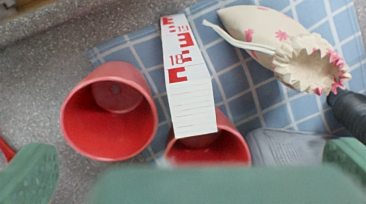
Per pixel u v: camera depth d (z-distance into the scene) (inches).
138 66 18.20
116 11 16.98
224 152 19.05
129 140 16.79
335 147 5.19
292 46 11.66
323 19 17.86
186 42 12.29
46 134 19.52
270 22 13.76
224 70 18.64
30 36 16.55
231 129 15.83
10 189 4.05
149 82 18.62
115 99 18.47
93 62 17.80
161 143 20.26
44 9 15.96
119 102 18.57
